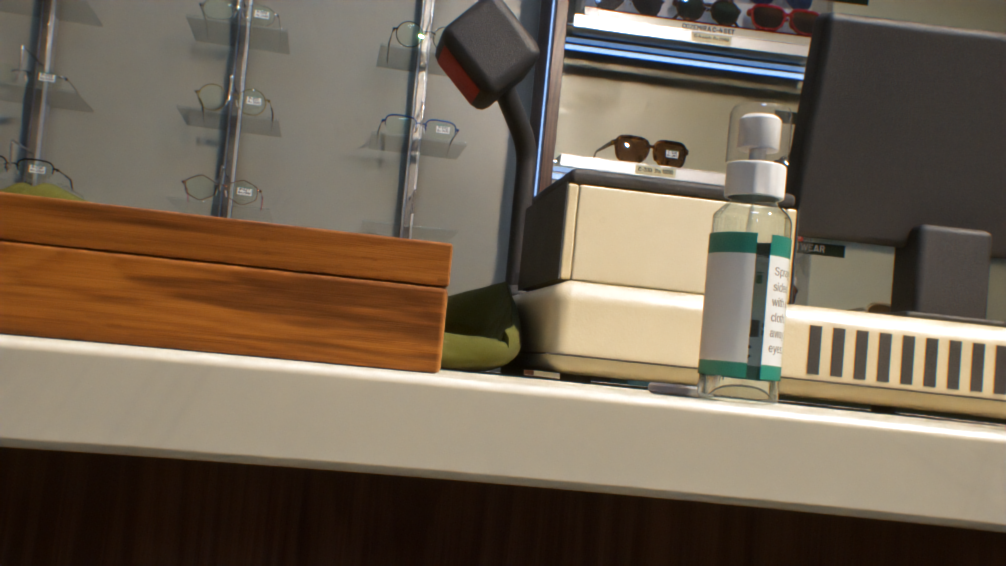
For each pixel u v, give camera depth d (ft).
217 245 1.240
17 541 1.077
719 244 1.404
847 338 1.996
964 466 1.168
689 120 7.807
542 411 1.111
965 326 2.049
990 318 8.038
